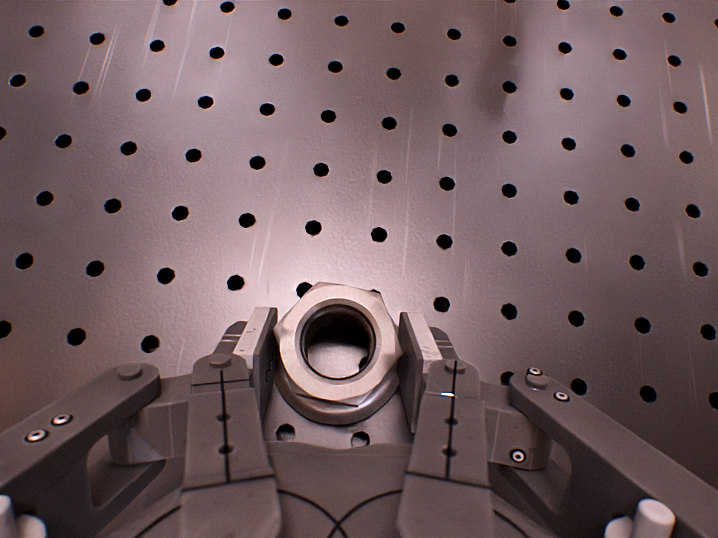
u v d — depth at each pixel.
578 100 0.207
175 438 0.107
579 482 0.092
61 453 0.082
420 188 0.190
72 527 0.087
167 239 0.177
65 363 0.162
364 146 0.194
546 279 0.181
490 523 0.060
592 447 0.089
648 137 0.203
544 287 0.180
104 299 0.169
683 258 0.187
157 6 0.208
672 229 0.191
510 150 0.197
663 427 0.167
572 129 0.202
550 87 0.208
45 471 0.079
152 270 0.173
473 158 0.195
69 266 0.172
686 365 0.175
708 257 0.188
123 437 0.103
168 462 0.155
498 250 0.184
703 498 0.078
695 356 0.176
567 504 0.096
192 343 0.166
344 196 0.187
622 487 0.083
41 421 0.088
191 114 0.194
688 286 0.184
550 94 0.207
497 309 0.177
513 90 0.210
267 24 0.209
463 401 0.093
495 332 0.174
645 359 0.174
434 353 0.126
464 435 0.082
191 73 0.199
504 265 0.182
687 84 0.213
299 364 0.133
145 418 0.103
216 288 0.173
